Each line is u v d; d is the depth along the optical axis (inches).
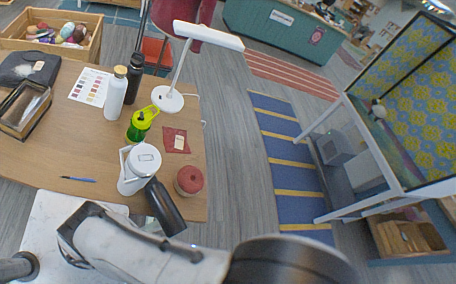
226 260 4.26
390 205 21.69
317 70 100.57
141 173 19.33
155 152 20.59
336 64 111.58
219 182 55.27
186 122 34.91
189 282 4.49
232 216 47.59
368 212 27.75
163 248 6.53
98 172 29.12
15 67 40.45
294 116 71.70
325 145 46.47
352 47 153.51
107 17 121.98
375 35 158.60
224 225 46.20
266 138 64.73
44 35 63.65
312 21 85.96
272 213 45.73
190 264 5.11
